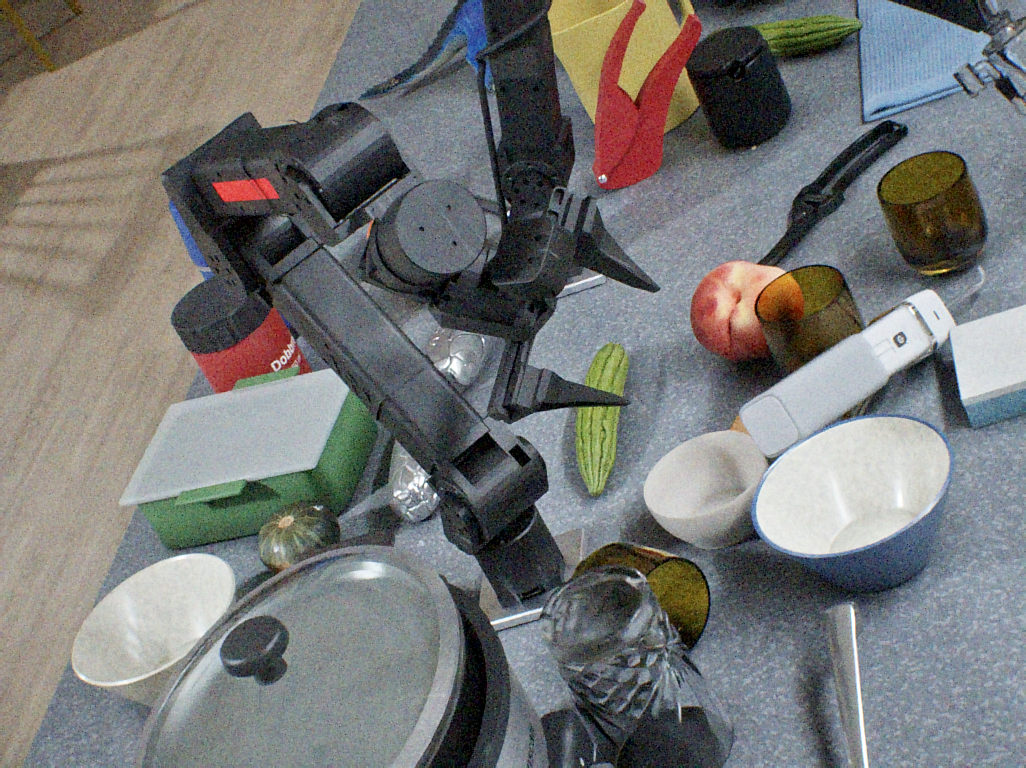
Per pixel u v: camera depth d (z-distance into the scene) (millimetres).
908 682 1484
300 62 5346
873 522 1615
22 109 5905
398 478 1865
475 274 1466
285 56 5417
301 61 5348
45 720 1877
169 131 5346
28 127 5776
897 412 1722
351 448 1961
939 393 1719
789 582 1616
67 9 6420
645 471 1800
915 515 1602
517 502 1646
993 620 1497
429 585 1398
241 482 1914
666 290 2008
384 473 1962
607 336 1988
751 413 1653
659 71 2137
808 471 1622
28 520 4113
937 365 1749
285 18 5624
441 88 2567
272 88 5289
